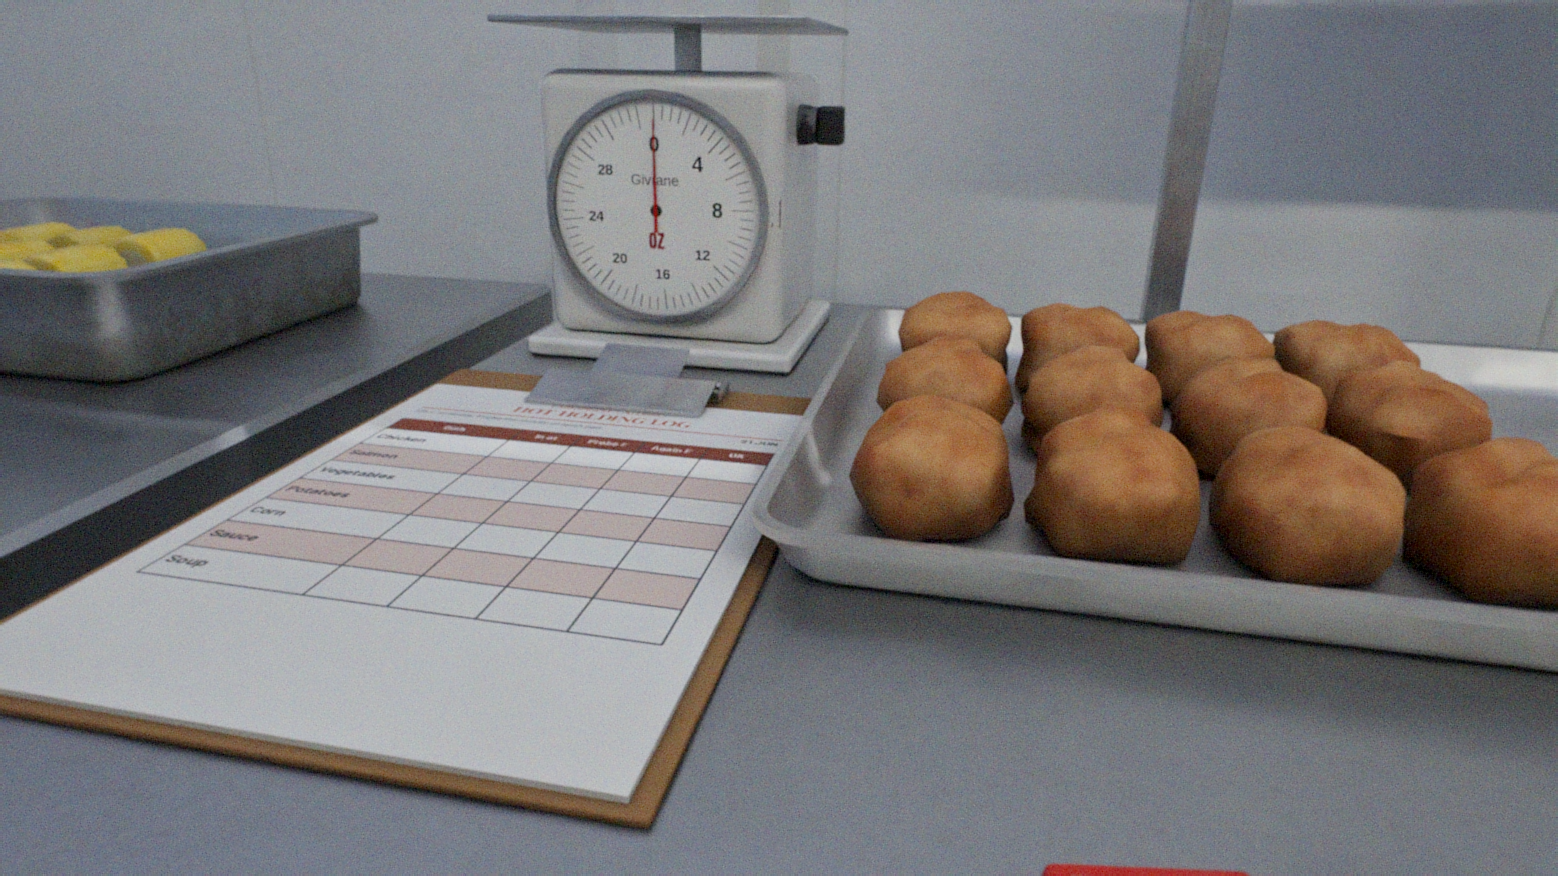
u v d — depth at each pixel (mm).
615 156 556
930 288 907
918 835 228
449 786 237
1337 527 321
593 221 573
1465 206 790
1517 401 540
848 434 469
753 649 300
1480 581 320
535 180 958
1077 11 803
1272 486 331
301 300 655
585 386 509
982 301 555
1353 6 757
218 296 581
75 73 1024
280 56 967
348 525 364
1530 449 337
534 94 929
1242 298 852
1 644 286
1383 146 787
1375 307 831
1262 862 222
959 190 871
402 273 1022
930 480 349
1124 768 251
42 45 1022
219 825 227
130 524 412
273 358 586
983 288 897
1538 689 287
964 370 432
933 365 431
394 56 941
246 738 252
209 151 1016
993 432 379
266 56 970
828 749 256
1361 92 776
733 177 546
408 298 742
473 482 403
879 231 899
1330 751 259
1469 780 249
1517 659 290
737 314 578
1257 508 332
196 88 994
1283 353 511
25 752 250
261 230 738
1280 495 328
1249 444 356
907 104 854
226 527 361
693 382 509
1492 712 276
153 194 1051
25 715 261
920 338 526
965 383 432
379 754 244
